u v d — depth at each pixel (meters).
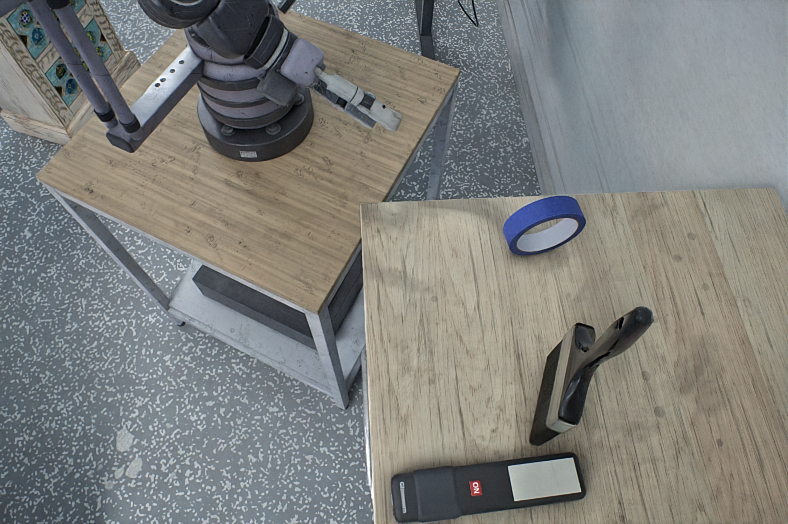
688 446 0.594
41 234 1.730
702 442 0.596
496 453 0.588
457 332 0.652
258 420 1.474
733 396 0.620
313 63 0.452
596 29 1.360
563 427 0.502
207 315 1.453
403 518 0.531
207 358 1.552
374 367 0.631
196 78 0.805
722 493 0.571
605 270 0.694
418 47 2.148
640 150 1.178
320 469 1.419
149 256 1.700
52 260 1.688
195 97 1.023
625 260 0.701
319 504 1.380
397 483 0.545
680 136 1.023
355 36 1.106
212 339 1.578
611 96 1.301
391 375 0.627
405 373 0.628
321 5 2.256
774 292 0.683
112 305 1.621
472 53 2.138
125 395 1.498
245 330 1.435
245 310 1.401
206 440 1.447
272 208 0.911
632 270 0.694
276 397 1.504
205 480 1.401
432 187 1.398
